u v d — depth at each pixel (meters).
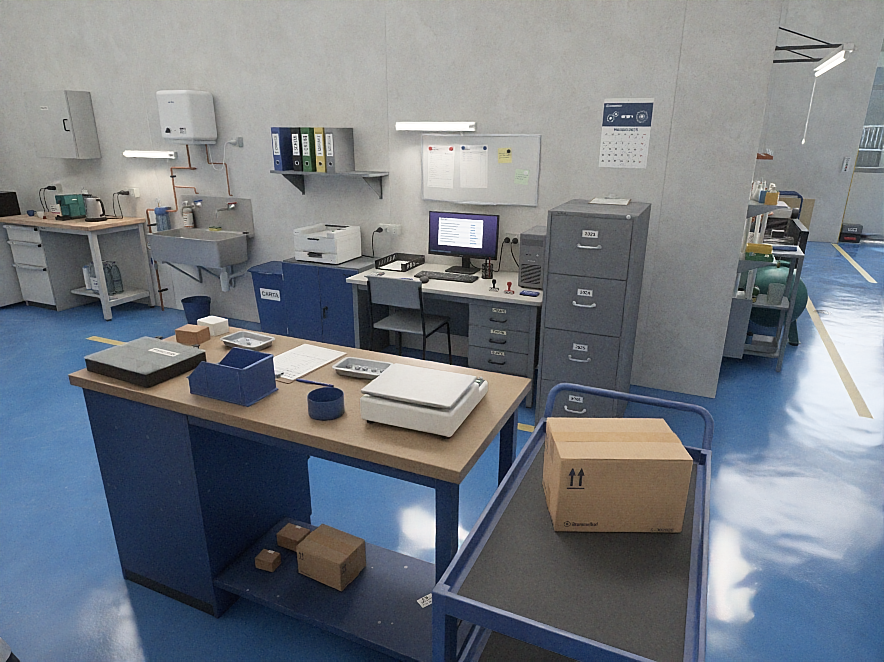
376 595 2.043
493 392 1.934
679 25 3.431
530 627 1.078
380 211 4.613
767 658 2.019
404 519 2.730
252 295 5.429
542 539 1.353
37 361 4.556
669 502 1.347
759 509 2.818
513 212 4.176
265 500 2.326
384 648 1.842
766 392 4.089
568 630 1.106
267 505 2.342
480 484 3.004
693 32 3.413
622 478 1.327
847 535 2.639
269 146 4.857
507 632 1.105
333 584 2.065
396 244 4.644
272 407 1.820
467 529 2.664
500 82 3.943
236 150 5.007
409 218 4.528
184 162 5.284
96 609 2.208
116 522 2.253
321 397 1.826
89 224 5.287
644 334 4.055
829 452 3.325
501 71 3.919
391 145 4.406
